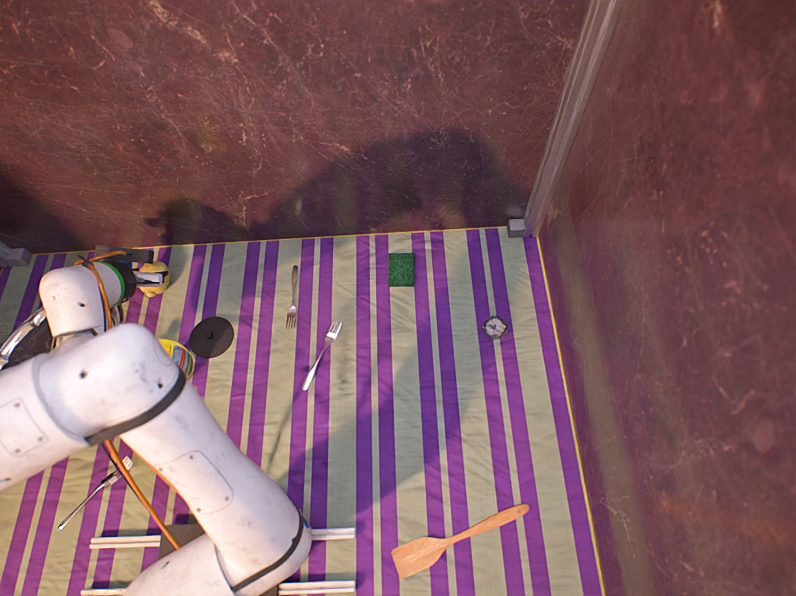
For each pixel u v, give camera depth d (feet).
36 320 4.136
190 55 2.727
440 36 2.691
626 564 2.767
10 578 3.302
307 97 3.026
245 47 2.699
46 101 2.955
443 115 3.203
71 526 3.435
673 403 2.169
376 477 3.506
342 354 3.921
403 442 3.605
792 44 1.386
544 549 3.264
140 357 1.889
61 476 3.588
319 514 3.413
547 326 3.958
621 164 2.564
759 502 1.633
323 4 2.501
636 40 2.316
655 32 2.138
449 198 3.995
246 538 2.372
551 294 4.009
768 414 1.572
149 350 1.929
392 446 3.596
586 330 3.233
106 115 3.075
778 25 1.433
